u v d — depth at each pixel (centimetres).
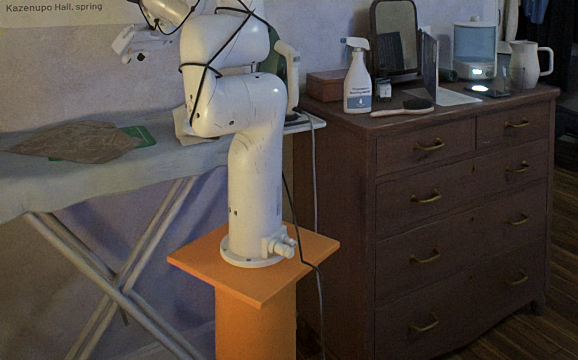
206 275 84.0
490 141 173.1
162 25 134.9
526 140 183.8
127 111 154.0
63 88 144.5
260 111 85.7
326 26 190.1
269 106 86.6
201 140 127.3
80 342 130.7
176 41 160.7
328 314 165.4
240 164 86.8
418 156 155.8
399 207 152.9
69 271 147.9
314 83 173.9
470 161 168.4
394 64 194.7
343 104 168.1
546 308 199.9
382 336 152.0
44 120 142.4
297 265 86.8
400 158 152.0
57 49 143.1
